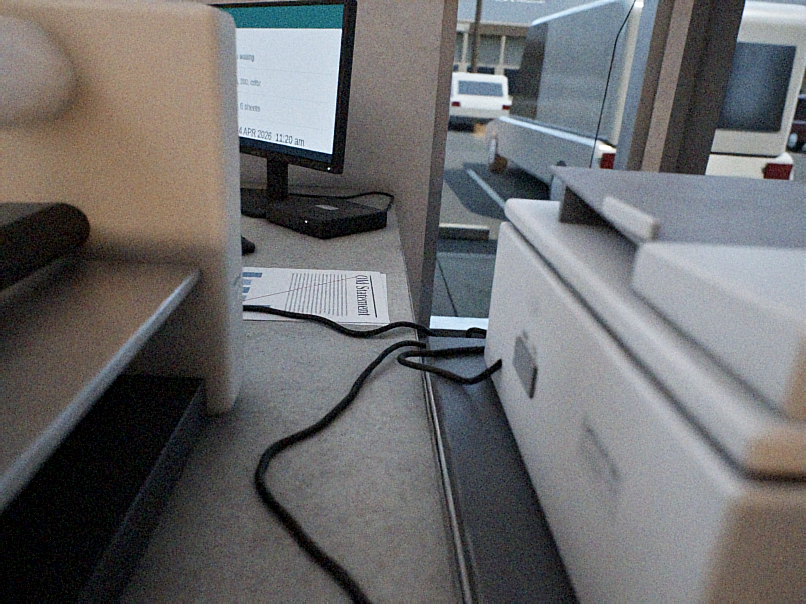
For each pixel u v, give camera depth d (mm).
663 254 288
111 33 423
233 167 492
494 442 487
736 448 203
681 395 239
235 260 517
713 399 219
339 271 972
